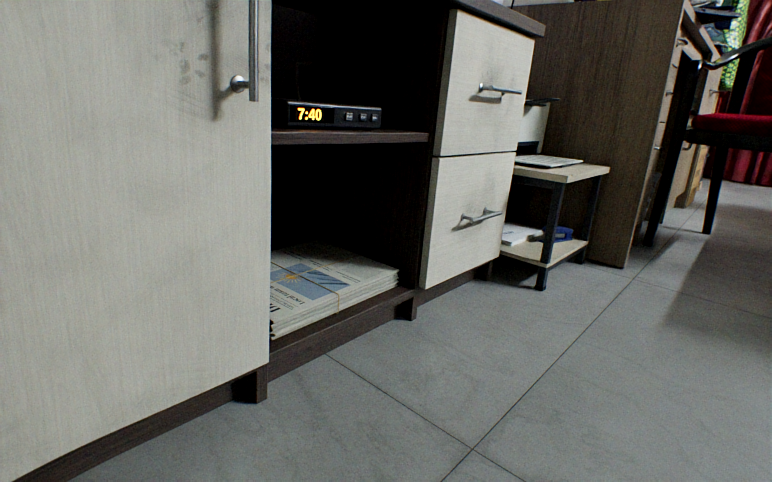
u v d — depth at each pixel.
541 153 1.417
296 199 0.983
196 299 0.489
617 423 0.641
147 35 0.389
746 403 0.712
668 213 2.197
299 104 0.605
